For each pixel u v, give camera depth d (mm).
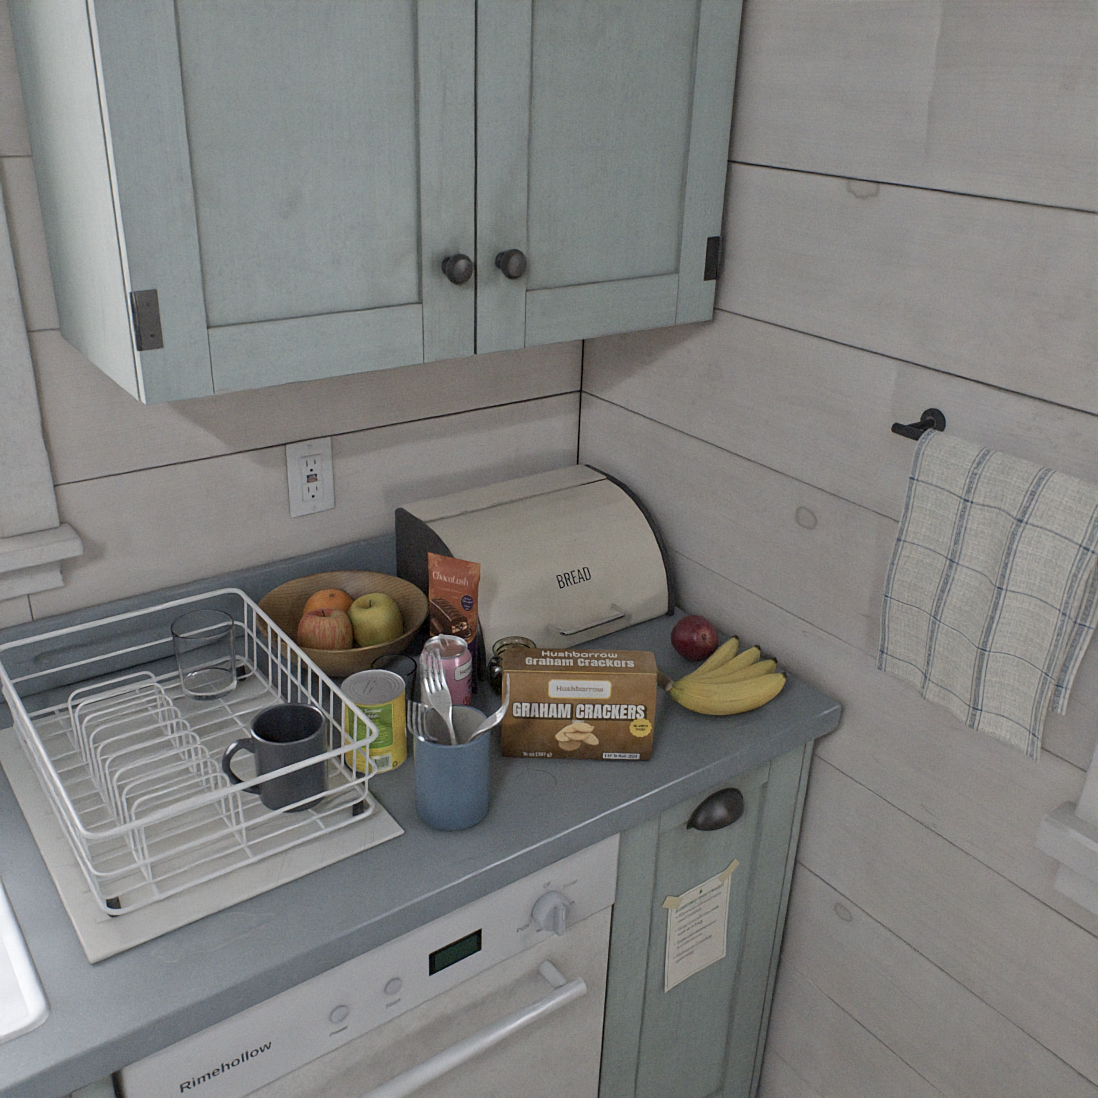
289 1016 1103
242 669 1474
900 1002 1557
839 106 1300
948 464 1200
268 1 1025
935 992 1498
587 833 1254
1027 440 1199
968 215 1195
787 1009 1772
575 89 1258
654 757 1363
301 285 1147
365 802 1255
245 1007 1036
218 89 1027
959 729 1365
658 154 1364
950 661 1256
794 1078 1799
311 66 1071
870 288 1321
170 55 985
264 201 1092
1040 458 1192
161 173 1017
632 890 1412
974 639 1214
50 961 1034
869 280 1320
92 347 1205
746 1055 1780
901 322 1297
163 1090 1039
